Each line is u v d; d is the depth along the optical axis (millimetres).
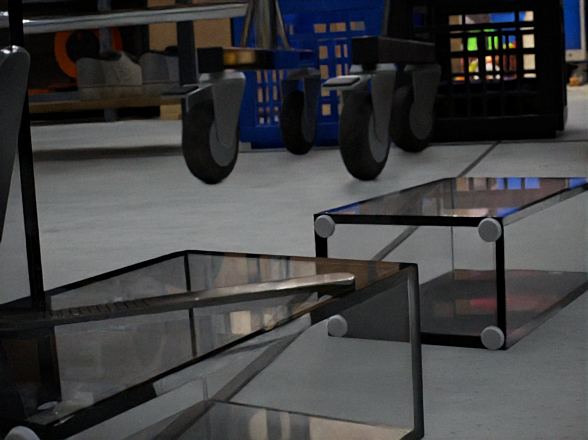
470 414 376
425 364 445
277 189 1185
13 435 200
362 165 1204
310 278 308
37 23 1582
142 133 2811
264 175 1368
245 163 1584
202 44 3549
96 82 1979
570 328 491
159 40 3665
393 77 1263
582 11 5906
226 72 1375
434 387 411
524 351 456
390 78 1254
